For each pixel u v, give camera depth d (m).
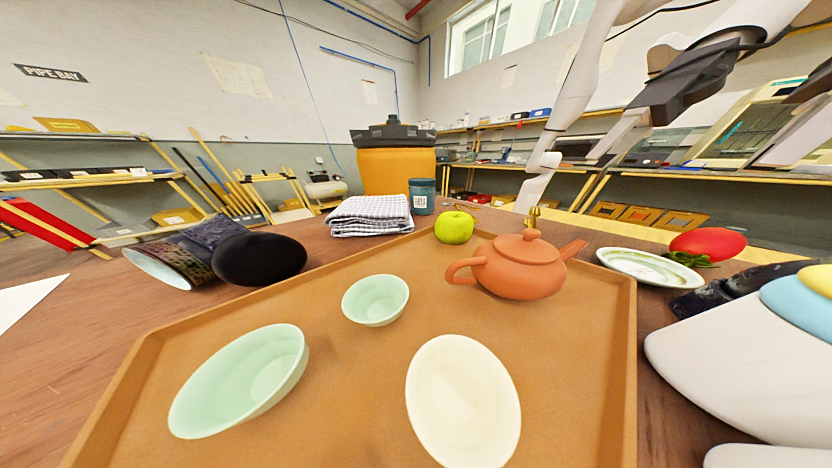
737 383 0.091
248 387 0.117
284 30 1.644
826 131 0.146
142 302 0.200
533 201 0.726
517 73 1.837
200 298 0.204
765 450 0.075
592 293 0.197
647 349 0.132
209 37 1.421
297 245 0.220
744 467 0.075
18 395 0.123
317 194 2.298
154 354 0.139
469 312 0.176
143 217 1.582
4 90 1.076
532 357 0.137
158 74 1.362
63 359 0.144
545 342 0.147
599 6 0.378
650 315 0.173
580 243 0.186
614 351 0.136
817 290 0.074
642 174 1.141
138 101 1.364
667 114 0.250
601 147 0.287
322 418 0.107
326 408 0.111
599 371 0.127
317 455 0.094
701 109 1.228
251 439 0.100
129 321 0.177
